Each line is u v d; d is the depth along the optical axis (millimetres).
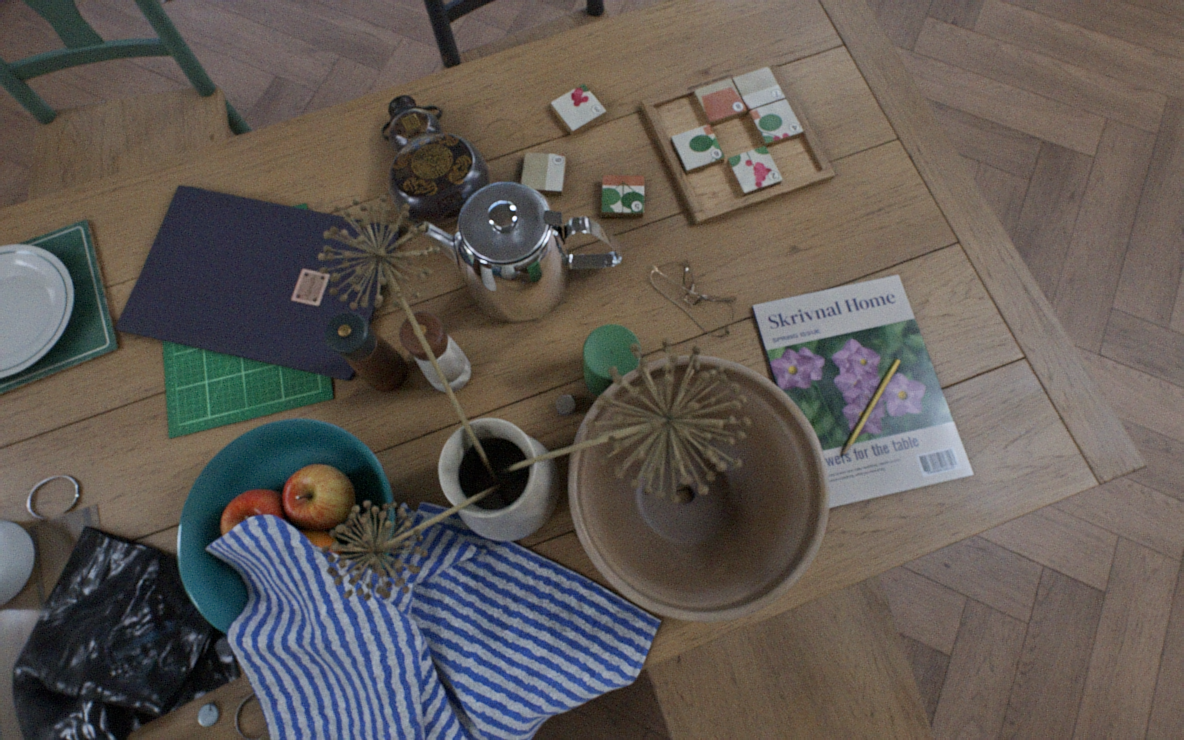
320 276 905
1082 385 859
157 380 882
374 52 1941
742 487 811
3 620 799
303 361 872
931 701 1440
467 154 890
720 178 946
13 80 1261
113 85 1924
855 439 838
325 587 701
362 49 1945
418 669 722
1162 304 1685
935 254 914
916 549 806
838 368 864
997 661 1460
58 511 835
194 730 763
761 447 787
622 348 783
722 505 815
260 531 717
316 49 1948
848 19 1026
